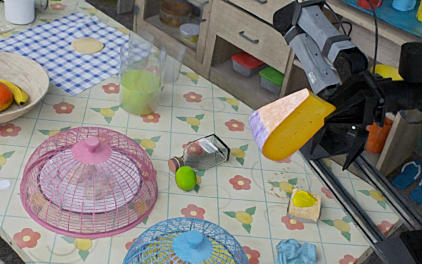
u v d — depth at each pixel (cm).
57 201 136.0
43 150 153.4
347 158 147.6
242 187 153.0
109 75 184.6
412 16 263.2
